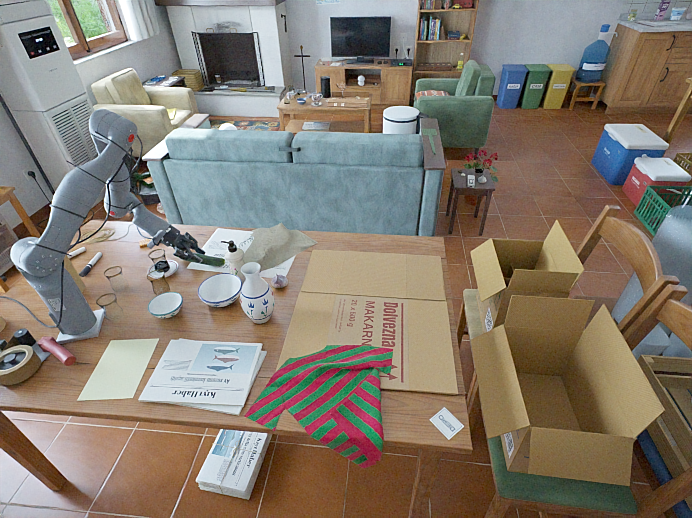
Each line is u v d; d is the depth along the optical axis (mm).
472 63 3733
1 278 2639
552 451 1060
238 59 5333
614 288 2491
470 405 1650
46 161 3141
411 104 5249
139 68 4393
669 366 1352
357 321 1301
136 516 1561
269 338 1269
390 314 1322
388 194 2642
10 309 1400
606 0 4609
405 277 1469
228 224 2949
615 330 1160
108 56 3925
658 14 4535
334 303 1368
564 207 3239
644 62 4439
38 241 1091
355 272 1497
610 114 4845
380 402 1071
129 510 1578
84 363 1213
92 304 1409
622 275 2584
